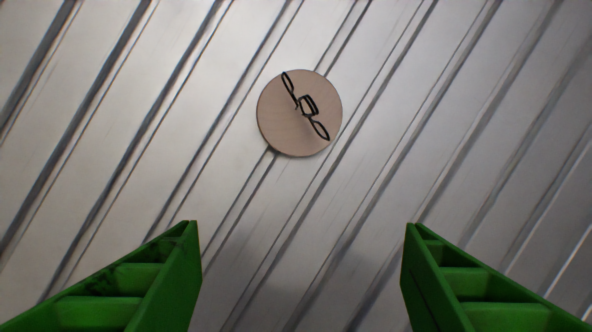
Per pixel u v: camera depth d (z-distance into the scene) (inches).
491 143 13.19
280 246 13.32
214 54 11.99
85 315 3.33
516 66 13.28
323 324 13.27
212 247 13.09
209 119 12.18
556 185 13.83
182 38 11.85
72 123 11.83
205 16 11.85
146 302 3.27
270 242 12.78
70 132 12.05
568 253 14.10
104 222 12.18
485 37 12.79
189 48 11.95
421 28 12.56
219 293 12.79
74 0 11.75
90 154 11.93
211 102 12.13
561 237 13.82
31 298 12.20
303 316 13.23
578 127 13.45
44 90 11.61
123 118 11.92
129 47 12.17
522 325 3.29
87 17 11.52
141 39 11.73
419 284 4.14
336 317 13.29
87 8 11.49
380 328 13.49
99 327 3.38
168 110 12.03
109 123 11.89
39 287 12.19
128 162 12.52
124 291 3.88
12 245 12.43
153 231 12.83
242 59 12.09
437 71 12.75
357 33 12.36
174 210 12.83
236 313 13.41
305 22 12.16
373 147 12.80
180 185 12.77
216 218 12.52
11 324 3.03
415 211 13.17
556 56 13.10
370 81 12.56
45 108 11.66
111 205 12.18
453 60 13.25
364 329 13.44
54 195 11.95
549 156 13.46
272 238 12.78
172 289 3.84
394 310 13.47
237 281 12.81
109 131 11.92
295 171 12.62
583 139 13.86
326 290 13.15
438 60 12.71
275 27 12.55
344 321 13.33
